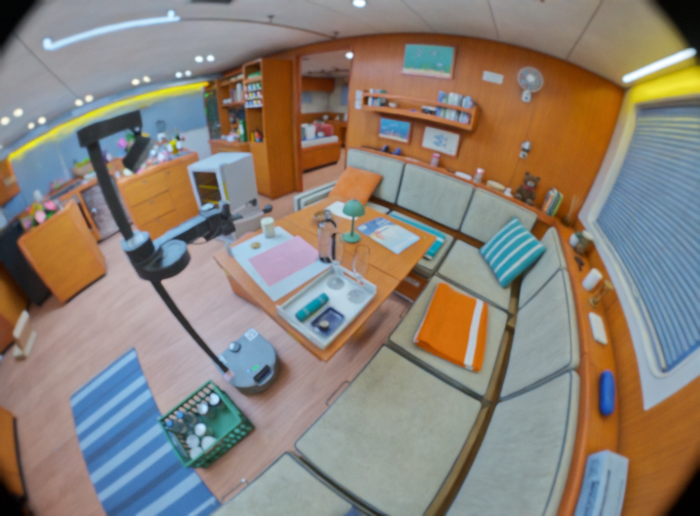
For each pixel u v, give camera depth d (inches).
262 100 81.08
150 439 29.14
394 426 26.77
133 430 29.03
